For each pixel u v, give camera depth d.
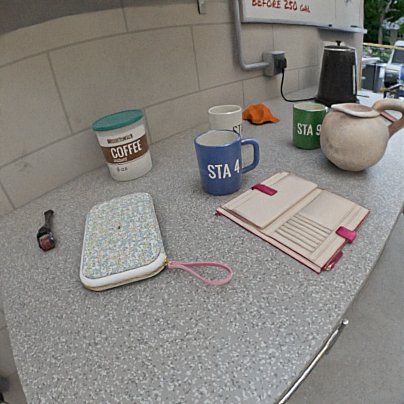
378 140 0.393
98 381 0.209
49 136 0.517
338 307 0.247
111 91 0.576
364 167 0.435
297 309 0.255
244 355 0.222
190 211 0.424
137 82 0.611
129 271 0.300
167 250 0.355
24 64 0.416
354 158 0.421
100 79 0.545
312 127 0.529
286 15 0.852
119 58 0.553
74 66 0.491
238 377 0.205
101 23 0.485
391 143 0.560
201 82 0.745
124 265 0.306
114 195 0.499
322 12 1.002
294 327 0.238
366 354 0.918
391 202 0.375
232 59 0.787
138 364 0.224
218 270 0.315
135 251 0.324
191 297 0.287
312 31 1.023
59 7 0.408
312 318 0.243
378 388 0.780
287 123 0.728
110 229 0.368
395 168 0.461
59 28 0.431
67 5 0.417
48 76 0.462
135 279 0.304
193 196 0.460
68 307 0.286
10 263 0.362
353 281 0.270
